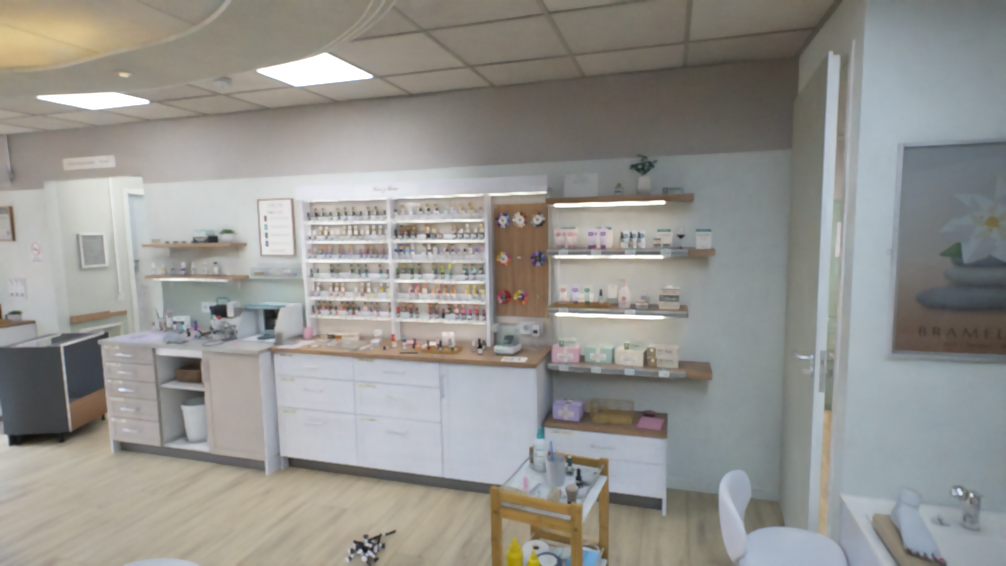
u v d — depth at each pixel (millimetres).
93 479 3710
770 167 3091
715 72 3120
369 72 3149
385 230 3764
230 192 4240
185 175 4350
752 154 3112
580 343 3531
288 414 3738
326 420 3652
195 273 4283
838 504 2190
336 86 3462
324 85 3433
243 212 4223
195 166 4310
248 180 4177
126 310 5590
